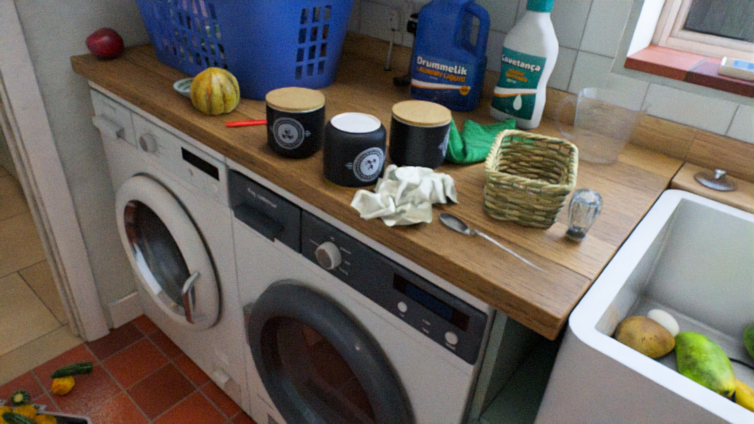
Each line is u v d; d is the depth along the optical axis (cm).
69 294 154.8
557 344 96.7
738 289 87.2
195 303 127.9
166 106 103.4
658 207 84.0
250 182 97.0
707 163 95.8
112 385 151.4
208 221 115.7
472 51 108.7
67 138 135.9
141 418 142.9
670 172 93.4
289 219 92.7
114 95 123.9
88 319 160.7
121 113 124.6
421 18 108.1
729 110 91.5
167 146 114.6
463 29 107.2
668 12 106.3
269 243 101.4
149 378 154.4
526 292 61.7
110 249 158.7
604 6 98.6
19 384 149.6
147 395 149.3
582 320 59.6
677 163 97.0
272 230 93.7
